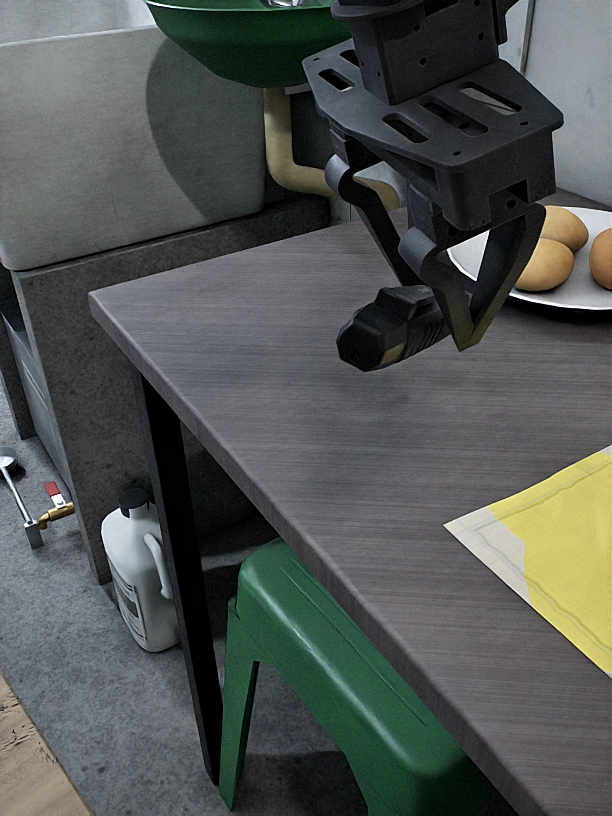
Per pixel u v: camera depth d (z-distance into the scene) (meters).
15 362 1.625
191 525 0.795
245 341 0.583
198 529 1.433
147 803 1.048
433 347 0.569
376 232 0.368
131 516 1.145
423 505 0.430
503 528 0.412
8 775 0.387
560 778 0.300
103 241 1.072
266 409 0.510
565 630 0.357
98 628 1.292
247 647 0.810
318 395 0.521
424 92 0.288
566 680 0.336
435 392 0.521
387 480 0.448
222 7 0.924
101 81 0.960
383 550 0.402
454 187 0.248
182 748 1.112
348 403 0.513
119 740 1.125
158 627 1.214
